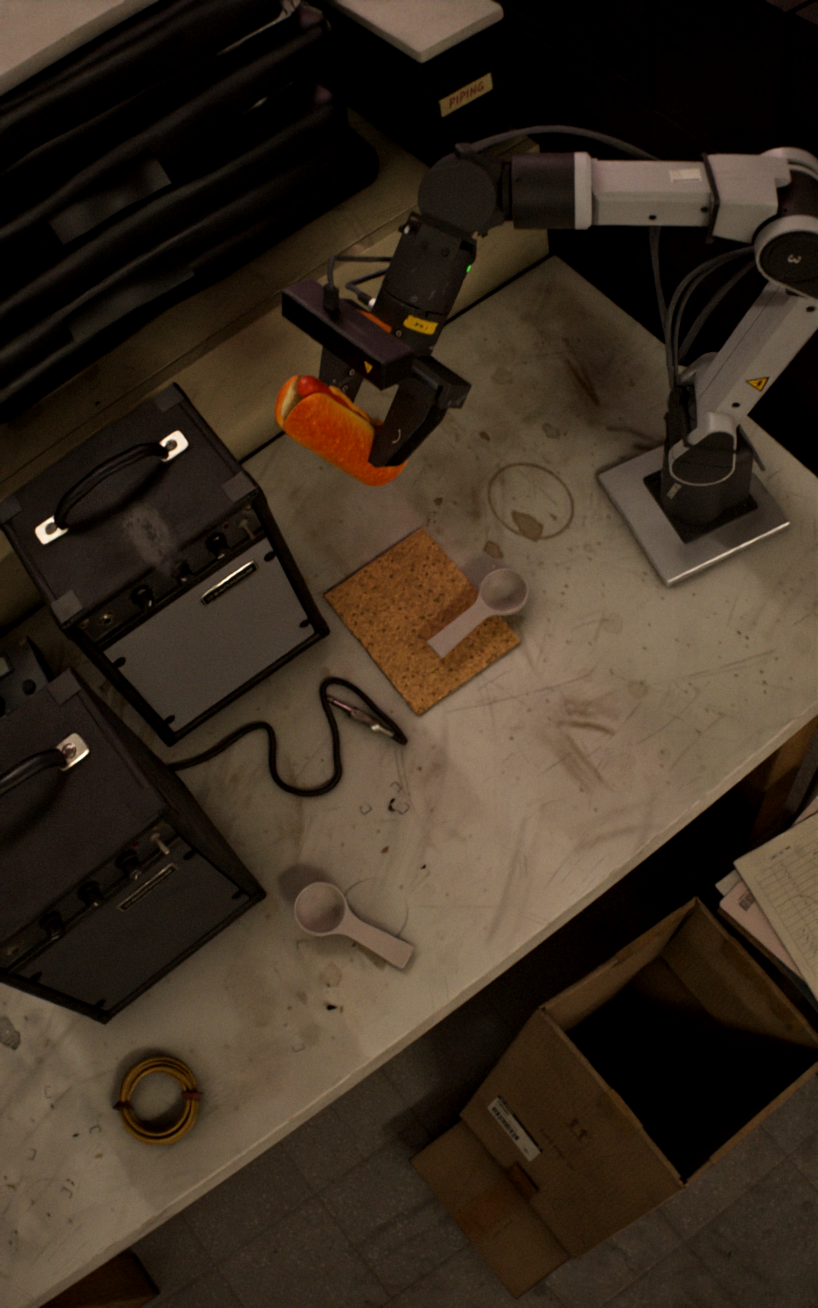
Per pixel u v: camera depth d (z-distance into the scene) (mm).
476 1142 1632
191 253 1187
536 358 1333
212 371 1207
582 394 1302
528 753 1130
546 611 1192
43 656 1243
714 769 1095
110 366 1198
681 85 1026
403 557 1238
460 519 1253
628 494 1224
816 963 1399
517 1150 1526
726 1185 1632
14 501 995
